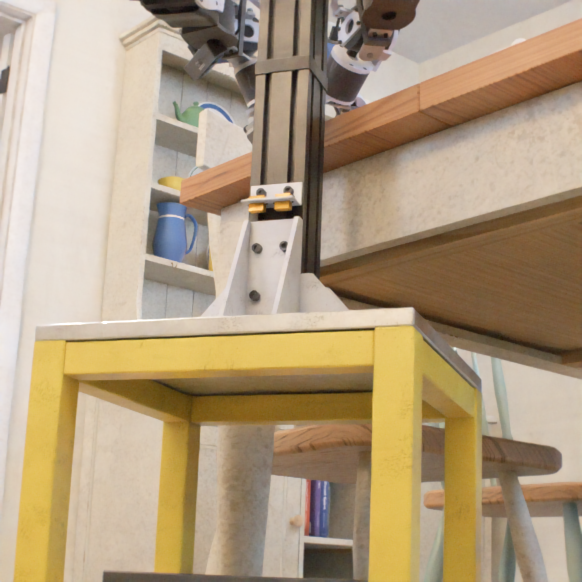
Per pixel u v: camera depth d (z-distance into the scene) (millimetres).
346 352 945
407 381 919
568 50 1027
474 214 1144
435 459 1482
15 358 3318
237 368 974
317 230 1196
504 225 1179
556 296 1517
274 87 1204
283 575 3277
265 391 1259
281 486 3343
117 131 3739
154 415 1249
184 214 3646
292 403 1252
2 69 3673
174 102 3732
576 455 3847
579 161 1056
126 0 3862
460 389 1112
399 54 4795
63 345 1037
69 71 3652
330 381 1185
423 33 4604
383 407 919
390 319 938
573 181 1057
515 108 1131
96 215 3625
